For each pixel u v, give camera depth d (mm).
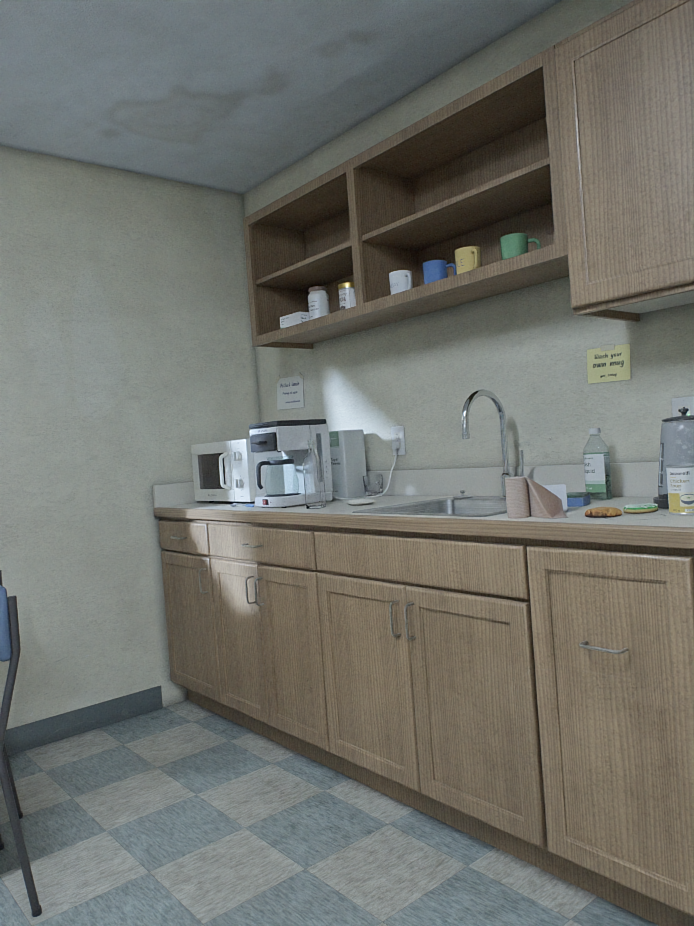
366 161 2446
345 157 3004
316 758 2557
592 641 1583
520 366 2394
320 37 2293
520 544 1733
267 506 2681
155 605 3234
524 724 1732
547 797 1693
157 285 3299
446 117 2160
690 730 1419
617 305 1778
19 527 2875
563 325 2259
